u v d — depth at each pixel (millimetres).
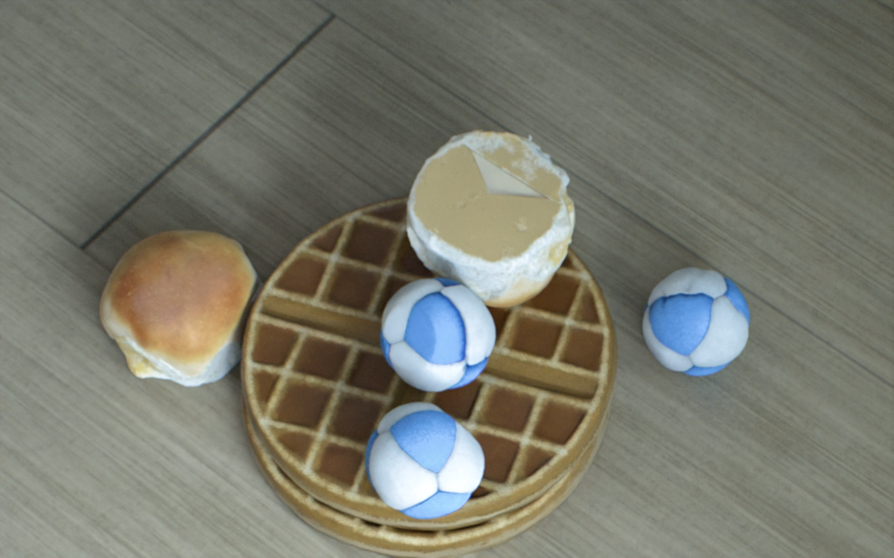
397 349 843
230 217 952
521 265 849
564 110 982
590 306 893
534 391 873
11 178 959
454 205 855
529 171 863
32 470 893
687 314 878
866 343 930
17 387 911
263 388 872
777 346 928
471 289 865
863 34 1005
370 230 908
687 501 893
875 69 996
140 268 883
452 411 870
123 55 991
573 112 982
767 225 956
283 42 996
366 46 996
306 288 894
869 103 987
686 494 895
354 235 907
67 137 969
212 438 902
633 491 895
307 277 897
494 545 879
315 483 853
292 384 874
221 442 901
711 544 885
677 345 884
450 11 1006
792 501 894
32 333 923
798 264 947
